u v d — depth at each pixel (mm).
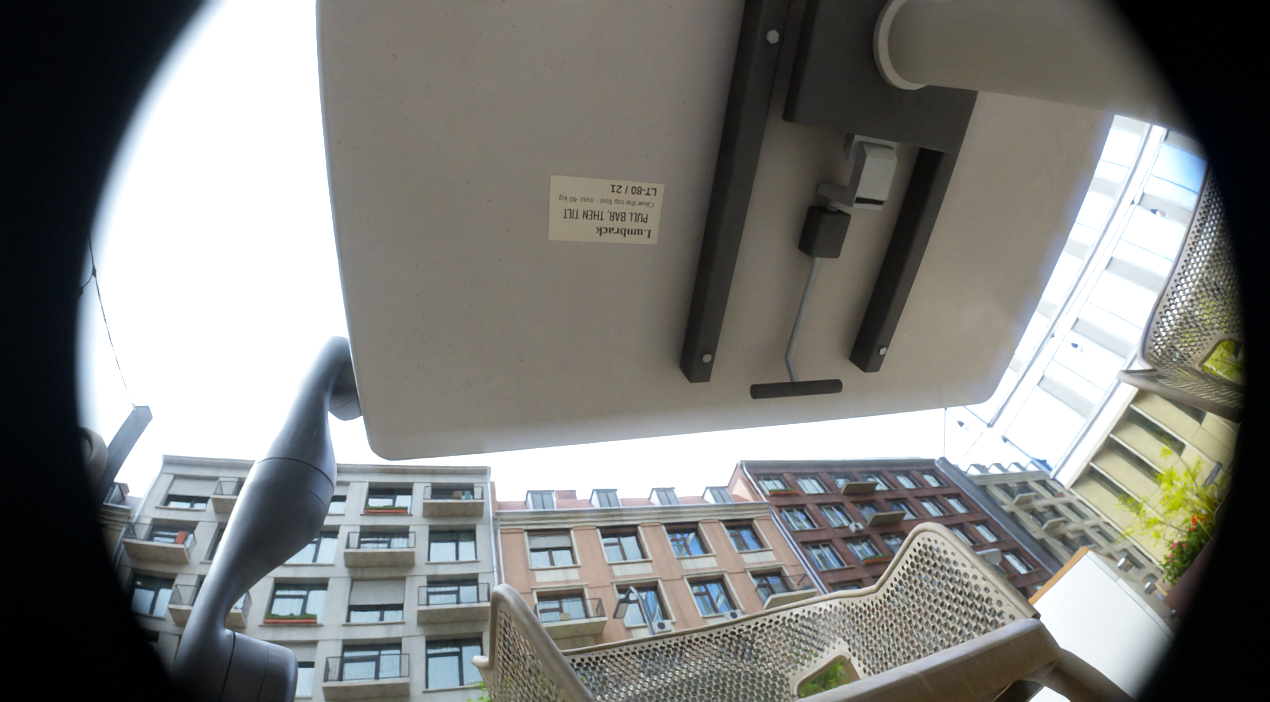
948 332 600
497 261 389
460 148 340
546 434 488
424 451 454
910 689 332
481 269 388
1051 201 547
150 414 1857
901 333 574
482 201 363
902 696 326
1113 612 1331
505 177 360
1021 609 484
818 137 419
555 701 383
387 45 294
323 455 542
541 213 381
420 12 291
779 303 496
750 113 362
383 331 387
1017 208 534
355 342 385
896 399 632
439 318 397
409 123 322
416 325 394
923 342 594
